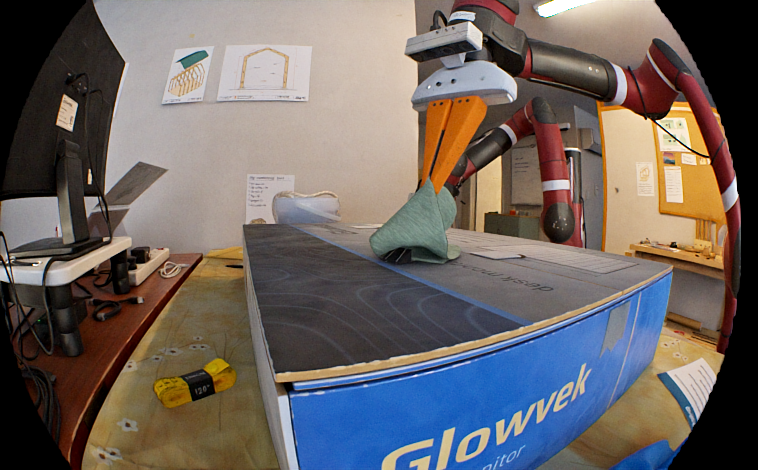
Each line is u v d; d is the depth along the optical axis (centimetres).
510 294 19.4
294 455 10.2
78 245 33.0
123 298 50.8
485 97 29.6
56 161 30.6
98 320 37.3
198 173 127.2
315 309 16.5
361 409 10.9
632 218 216.6
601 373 19.0
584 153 360.1
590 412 19.8
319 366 10.4
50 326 19.8
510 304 17.3
